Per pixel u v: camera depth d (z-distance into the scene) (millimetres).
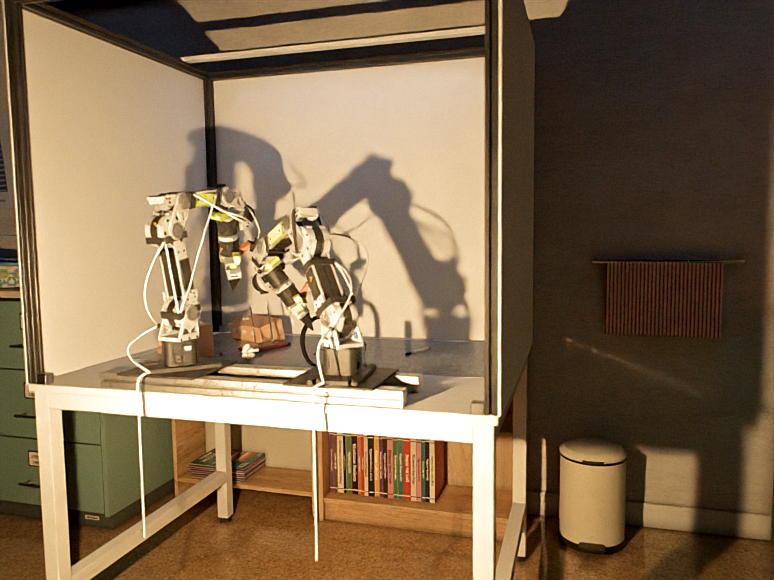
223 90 2606
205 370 1717
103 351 2074
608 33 2520
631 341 2597
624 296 2538
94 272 2030
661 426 2593
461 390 1657
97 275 2043
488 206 1387
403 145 2415
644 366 2591
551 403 2710
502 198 1397
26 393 2696
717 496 2556
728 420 2520
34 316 1772
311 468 2762
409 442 2658
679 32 2448
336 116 2480
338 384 1529
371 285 2500
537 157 2637
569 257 2636
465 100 2335
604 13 2517
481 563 1473
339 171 2496
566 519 2481
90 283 2014
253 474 2972
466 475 2819
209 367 1742
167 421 2999
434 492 2645
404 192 2430
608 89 2538
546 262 2664
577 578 2253
